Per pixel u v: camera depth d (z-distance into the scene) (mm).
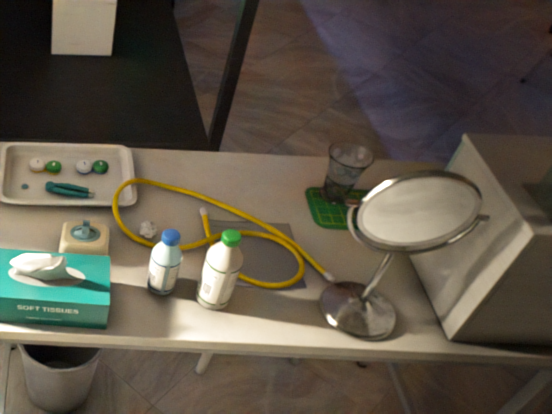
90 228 1255
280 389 1951
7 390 1924
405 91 3136
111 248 1289
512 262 999
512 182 1034
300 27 3565
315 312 1189
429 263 1217
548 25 3659
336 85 3157
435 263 1198
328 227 1344
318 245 1310
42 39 2926
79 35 2772
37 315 1133
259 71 3229
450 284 1150
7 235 1307
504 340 1140
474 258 1087
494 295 1055
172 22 3072
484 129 2929
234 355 2032
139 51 2874
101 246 1238
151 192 1411
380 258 1289
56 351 1963
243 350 1152
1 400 1714
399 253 1074
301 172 1473
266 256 1284
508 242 1008
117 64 2791
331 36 3502
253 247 1300
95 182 1423
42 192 1395
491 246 1046
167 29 3022
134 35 2974
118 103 2582
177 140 2421
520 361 1140
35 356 1932
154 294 1209
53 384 1728
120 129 2460
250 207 1385
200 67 3242
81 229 1267
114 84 2679
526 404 1302
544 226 964
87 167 1430
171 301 1198
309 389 1953
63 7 2683
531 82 3224
